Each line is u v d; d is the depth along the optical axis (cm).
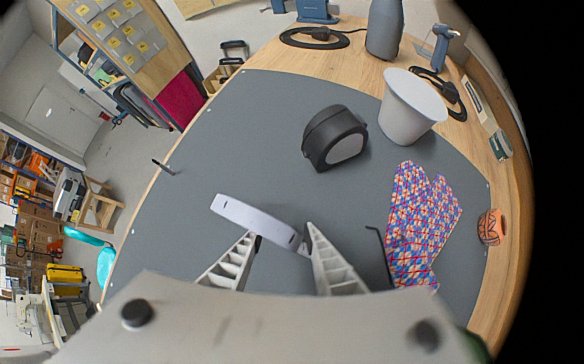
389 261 10.3
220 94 26.6
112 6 30.1
